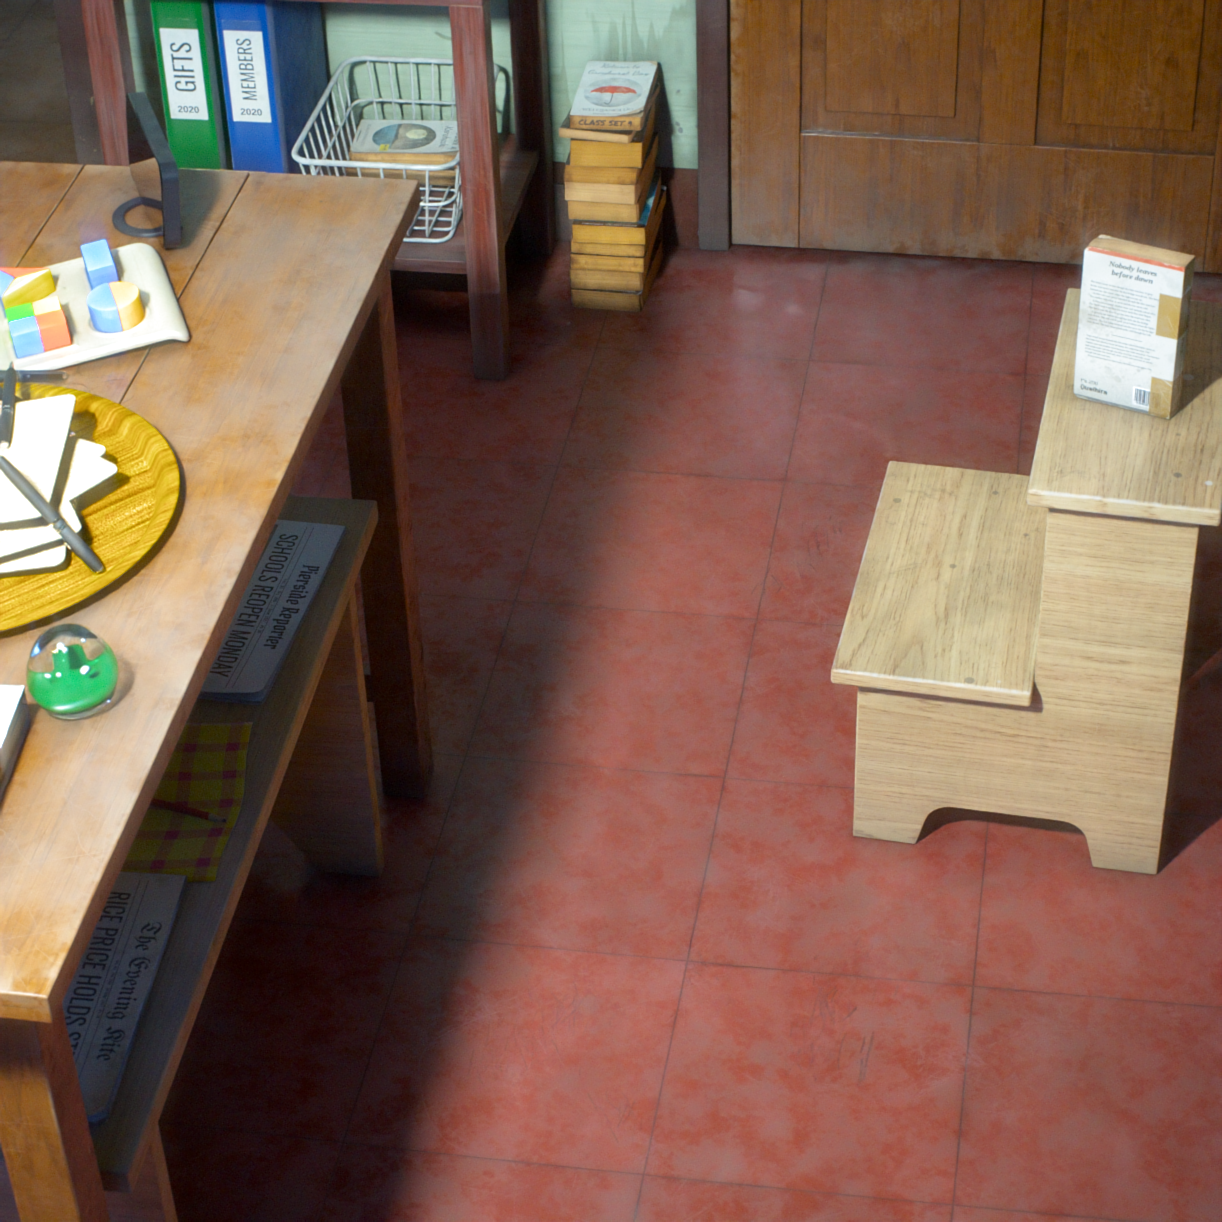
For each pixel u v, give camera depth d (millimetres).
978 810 3073
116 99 3645
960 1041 2789
